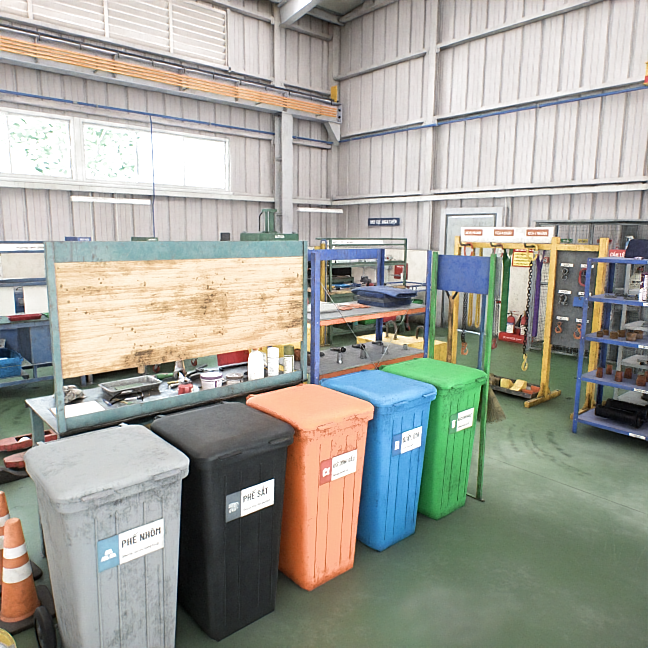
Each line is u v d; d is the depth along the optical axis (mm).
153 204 9341
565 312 5398
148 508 1945
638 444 4508
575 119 8033
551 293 5460
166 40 9225
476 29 9116
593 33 7727
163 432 2287
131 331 2488
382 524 2907
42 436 2783
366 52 11032
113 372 6629
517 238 5709
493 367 7075
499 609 2505
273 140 10830
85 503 1762
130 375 6499
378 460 2815
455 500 3367
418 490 3074
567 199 8239
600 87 7588
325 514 2584
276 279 2996
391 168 10834
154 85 8907
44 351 5743
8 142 7897
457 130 9587
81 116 8572
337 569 2720
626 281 5118
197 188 9934
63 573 1923
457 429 3223
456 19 9415
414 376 3192
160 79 8959
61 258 2249
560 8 7894
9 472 3710
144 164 9233
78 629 1882
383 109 10872
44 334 5722
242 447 2149
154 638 2064
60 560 1928
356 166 11570
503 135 8931
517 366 7143
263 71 10659
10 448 4166
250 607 2369
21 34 7547
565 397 5796
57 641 2282
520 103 8520
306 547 2555
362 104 11259
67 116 8345
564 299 5393
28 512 3322
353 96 11436
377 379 3074
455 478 3319
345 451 2597
